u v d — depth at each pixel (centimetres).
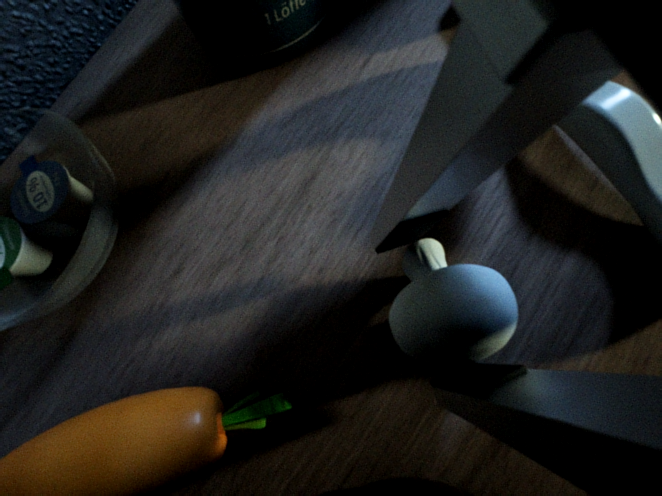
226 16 17.0
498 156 8.4
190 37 22.5
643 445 5.2
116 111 22.1
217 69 21.4
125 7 25.7
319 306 16.5
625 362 13.7
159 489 12.6
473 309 10.9
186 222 19.1
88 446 12.4
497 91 5.8
